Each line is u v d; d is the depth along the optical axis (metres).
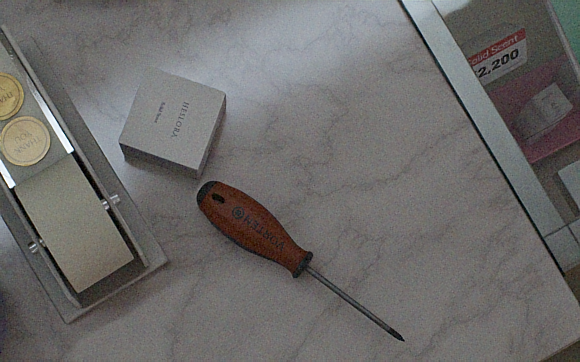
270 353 0.755
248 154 0.778
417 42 0.796
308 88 0.788
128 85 0.784
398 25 0.798
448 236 0.772
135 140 0.749
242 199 0.749
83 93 0.782
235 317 0.758
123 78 0.785
